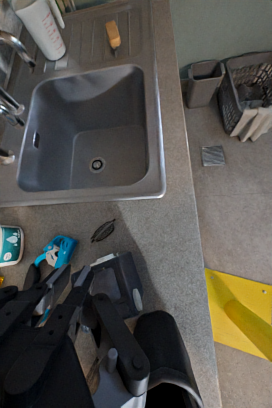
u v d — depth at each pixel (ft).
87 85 1.685
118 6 1.756
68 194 1.229
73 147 2.299
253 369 2.983
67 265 0.483
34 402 0.169
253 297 3.240
